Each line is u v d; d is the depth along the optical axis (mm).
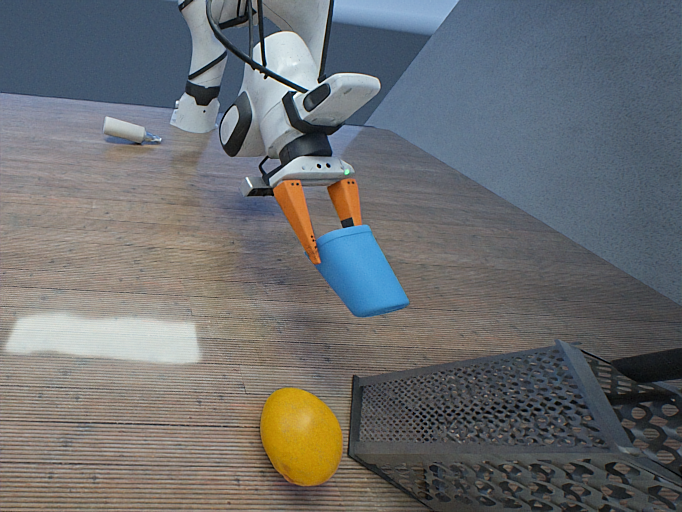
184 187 620
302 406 248
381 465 256
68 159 667
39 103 929
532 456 164
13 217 496
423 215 621
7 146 689
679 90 896
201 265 450
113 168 655
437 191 713
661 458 300
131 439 271
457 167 1495
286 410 250
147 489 245
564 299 465
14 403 285
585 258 555
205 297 404
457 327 404
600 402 152
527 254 548
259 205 593
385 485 262
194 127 847
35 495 236
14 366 311
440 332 395
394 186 712
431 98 1647
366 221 584
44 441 264
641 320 445
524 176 1238
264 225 543
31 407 284
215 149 783
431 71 1655
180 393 306
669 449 155
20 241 454
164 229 508
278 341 362
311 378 331
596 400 152
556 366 192
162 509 237
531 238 591
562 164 1131
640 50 969
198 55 716
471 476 201
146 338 349
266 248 494
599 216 1035
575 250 573
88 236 477
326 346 363
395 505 252
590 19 1081
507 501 207
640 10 974
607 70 1035
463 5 1510
